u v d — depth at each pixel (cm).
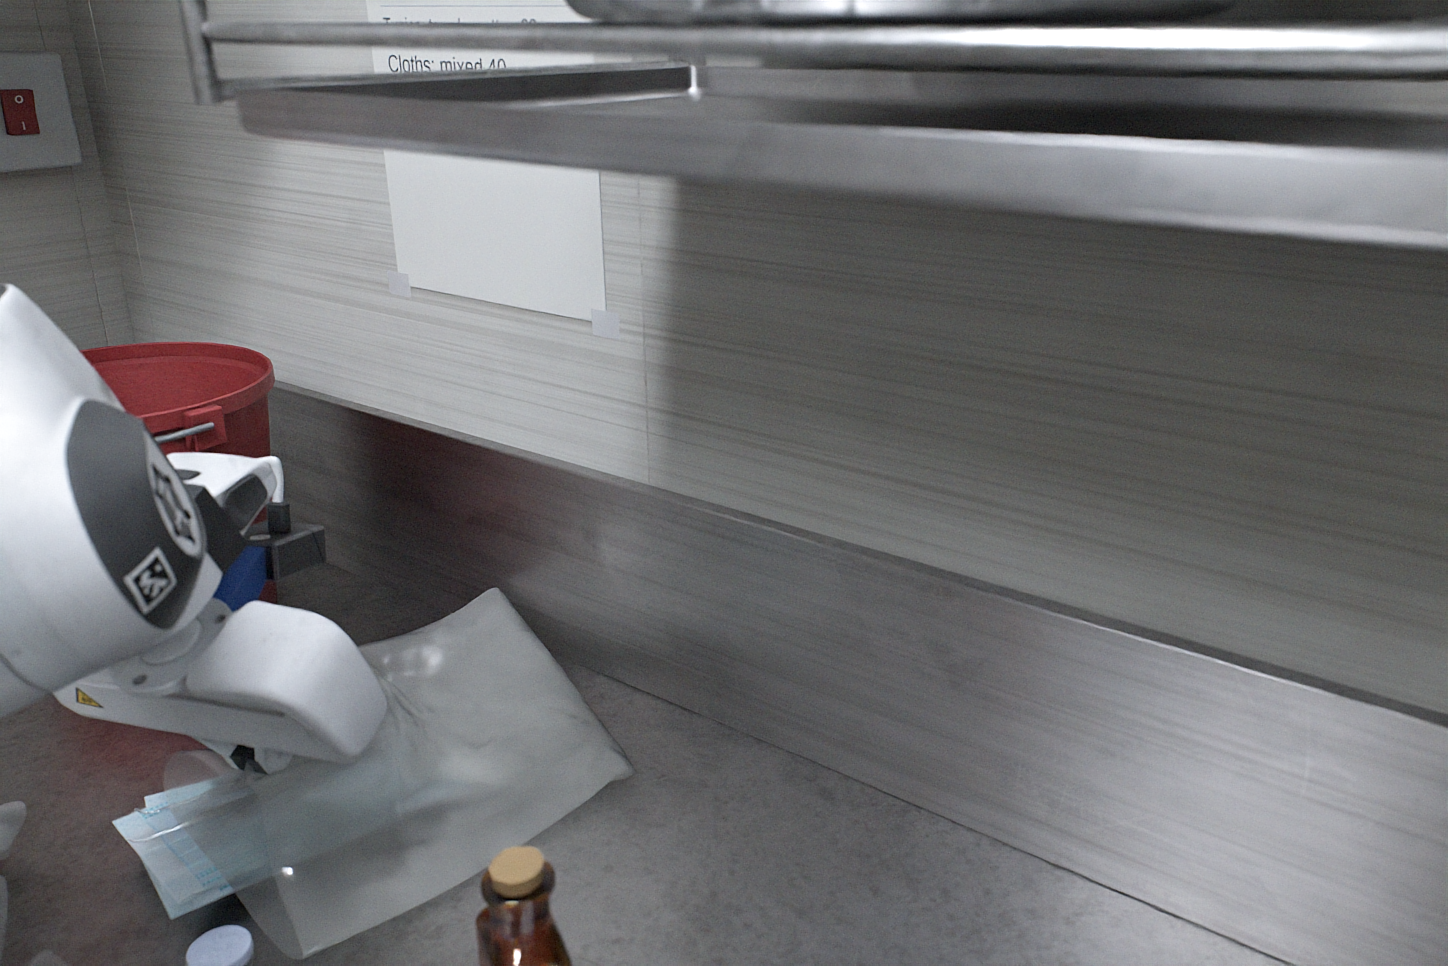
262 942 62.6
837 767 75.6
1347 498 53.9
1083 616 62.5
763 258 69.1
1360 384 52.1
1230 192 25.2
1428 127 45.1
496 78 56.0
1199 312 55.3
